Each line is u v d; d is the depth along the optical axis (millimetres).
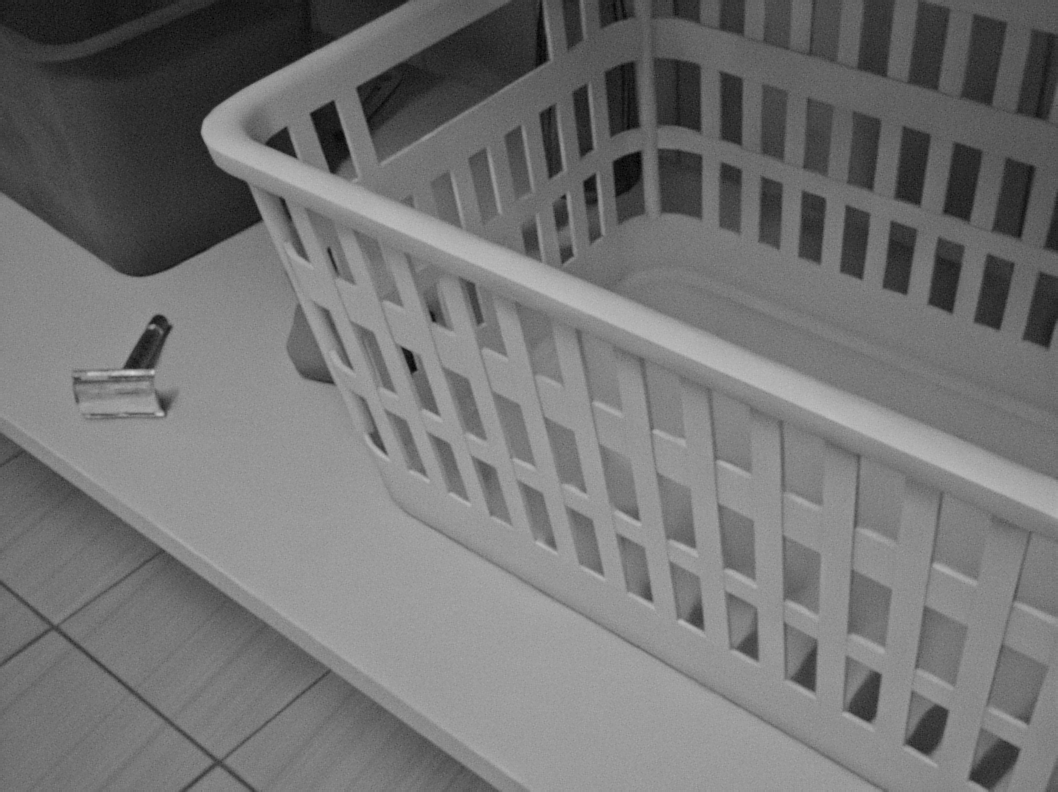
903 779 685
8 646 1127
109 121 1008
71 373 959
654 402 941
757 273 1003
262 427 958
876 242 928
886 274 1037
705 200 1006
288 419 963
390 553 860
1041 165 831
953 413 911
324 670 1085
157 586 1165
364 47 803
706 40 948
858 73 884
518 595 826
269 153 708
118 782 1021
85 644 1123
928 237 901
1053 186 832
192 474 927
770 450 589
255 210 1143
